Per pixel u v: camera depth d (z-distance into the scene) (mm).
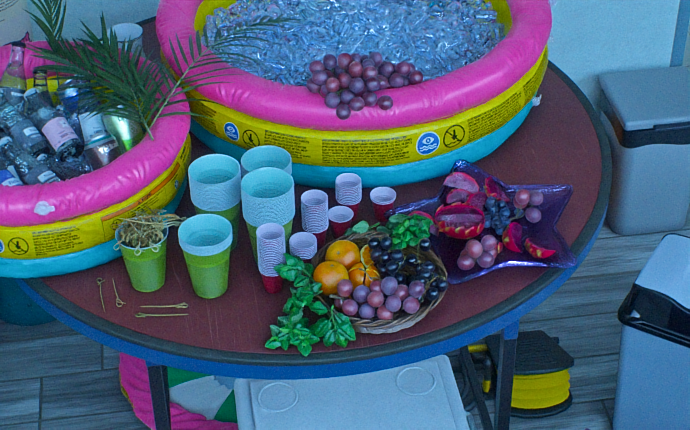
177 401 3326
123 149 2732
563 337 3508
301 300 2413
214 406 3310
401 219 2591
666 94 3664
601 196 2755
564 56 3756
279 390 2845
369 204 2747
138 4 3468
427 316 2483
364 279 2484
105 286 2562
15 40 3114
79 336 3538
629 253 3767
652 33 3753
